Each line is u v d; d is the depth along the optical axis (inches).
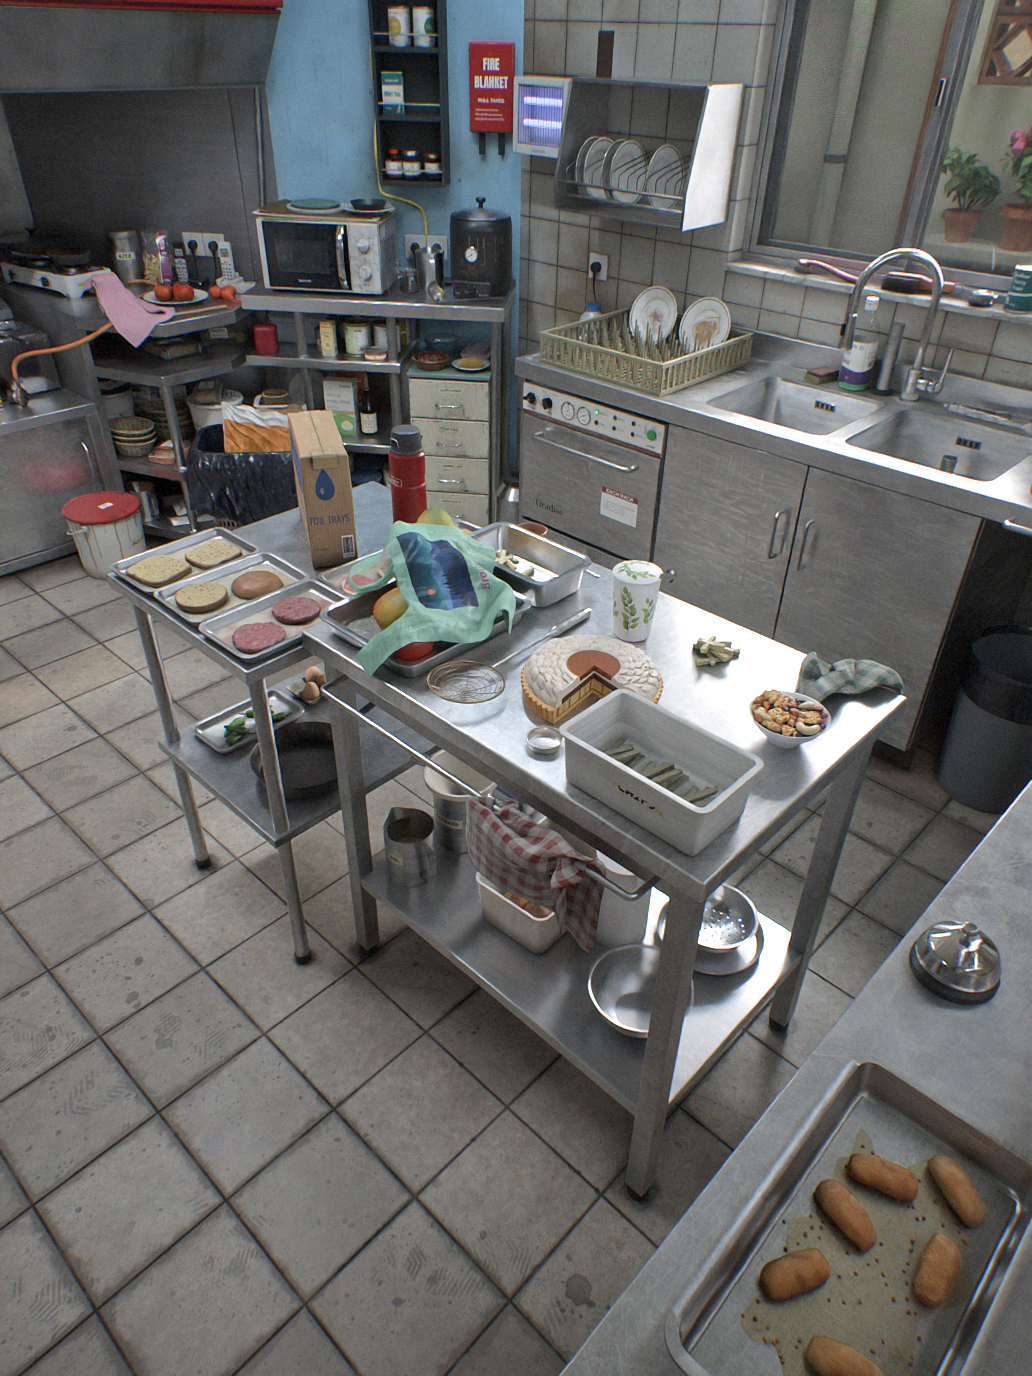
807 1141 31.55
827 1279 29.32
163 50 123.61
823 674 62.98
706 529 114.50
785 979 79.36
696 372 116.36
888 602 101.74
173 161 146.85
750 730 60.04
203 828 102.67
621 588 65.92
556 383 121.25
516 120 133.44
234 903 94.08
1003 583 108.05
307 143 143.07
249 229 150.99
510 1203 70.81
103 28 116.87
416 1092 77.87
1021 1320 28.75
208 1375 61.98
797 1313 28.56
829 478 100.62
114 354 147.26
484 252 138.43
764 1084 78.96
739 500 109.54
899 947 39.96
